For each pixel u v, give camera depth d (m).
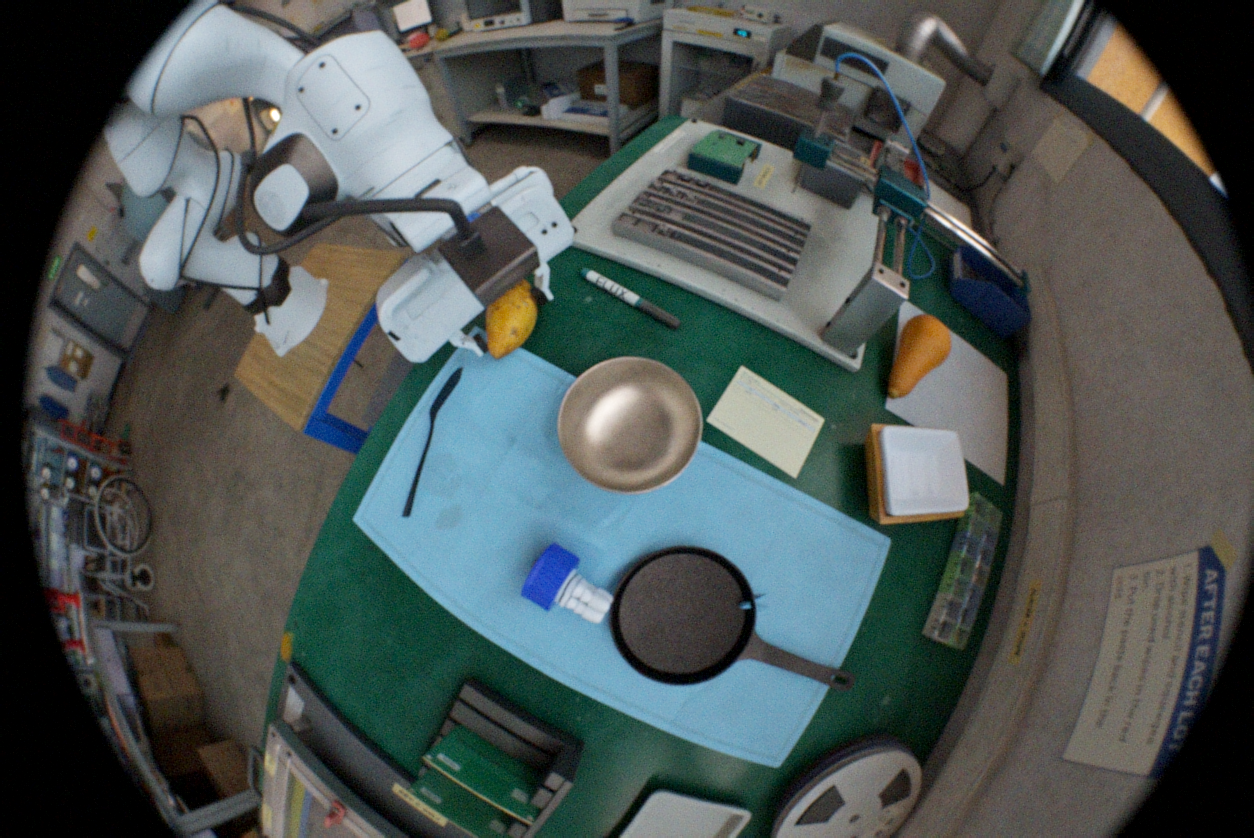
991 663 0.239
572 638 0.280
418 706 0.248
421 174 0.175
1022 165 0.388
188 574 0.822
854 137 0.636
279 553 0.948
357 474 0.321
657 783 0.234
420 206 0.112
